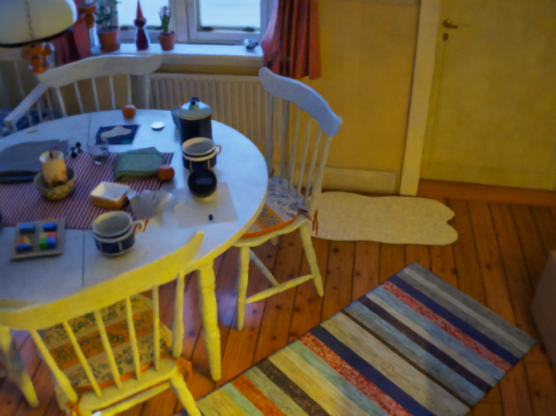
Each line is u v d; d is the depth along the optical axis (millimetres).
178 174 2146
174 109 2441
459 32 2960
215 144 2166
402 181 3331
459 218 3207
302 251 2978
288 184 2654
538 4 2796
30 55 1558
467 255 2949
